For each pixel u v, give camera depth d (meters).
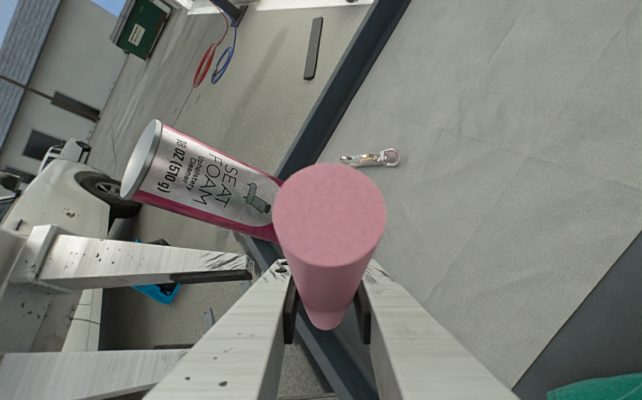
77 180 4.518
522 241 0.232
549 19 0.272
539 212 0.230
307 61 2.227
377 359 0.062
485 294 0.239
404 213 0.315
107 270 0.126
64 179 4.007
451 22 0.351
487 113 0.285
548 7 0.276
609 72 0.227
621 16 0.233
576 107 0.235
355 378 0.277
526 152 0.249
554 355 0.200
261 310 0.067
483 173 0.270
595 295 0.195
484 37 0.314
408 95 0.363
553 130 0.241
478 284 0.244
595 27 0.243
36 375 0.109
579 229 0.210
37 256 0.131
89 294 2.695
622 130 0.211
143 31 10.660
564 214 0.219
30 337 0.135
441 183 0.296
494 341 0.225
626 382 0.167
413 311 0.066
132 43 10.657
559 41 0.260
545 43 0.267
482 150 0.277
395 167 0.343
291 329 0.071
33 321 0.137
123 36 10.426
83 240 0.135
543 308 0.211
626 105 0.214
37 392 0.107
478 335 0.233
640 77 0.213
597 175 0.212
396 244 0.310
